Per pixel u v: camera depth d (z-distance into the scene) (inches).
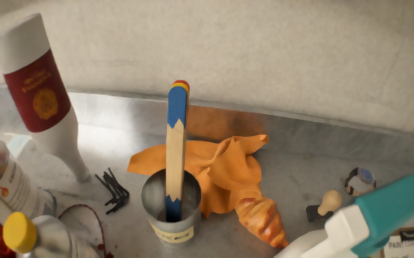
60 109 8.81
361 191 13.49
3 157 6.50
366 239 2.46
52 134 8.75
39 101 7.52
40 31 6.56
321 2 9.38
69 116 9.61
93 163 14.20
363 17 9.23
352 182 14.17
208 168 13.78
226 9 10.61
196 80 13.98
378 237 2.33
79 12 11.14
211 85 14.10
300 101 13.95
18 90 6.57
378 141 14.29
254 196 11.74
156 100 14.57
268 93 13.92
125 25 11.74
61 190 12.09
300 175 14.68
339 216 2.66
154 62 13.38
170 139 8.60
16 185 7.13
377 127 14.28
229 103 14.91
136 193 12.83
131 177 13.71
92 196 12.20
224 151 14.50
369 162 15.79
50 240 5.56
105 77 14.57
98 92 15.01
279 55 11.99
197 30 11.65
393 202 2.65
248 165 14.03
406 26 8.49
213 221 11.87
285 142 15.70
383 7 8.38
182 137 8.53
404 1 7.51
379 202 2.69
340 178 14.49
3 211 6.17
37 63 6.81
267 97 14.15
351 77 11.98
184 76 13.88
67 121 9.46
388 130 13.94
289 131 14.90
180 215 9.76
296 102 14.06
